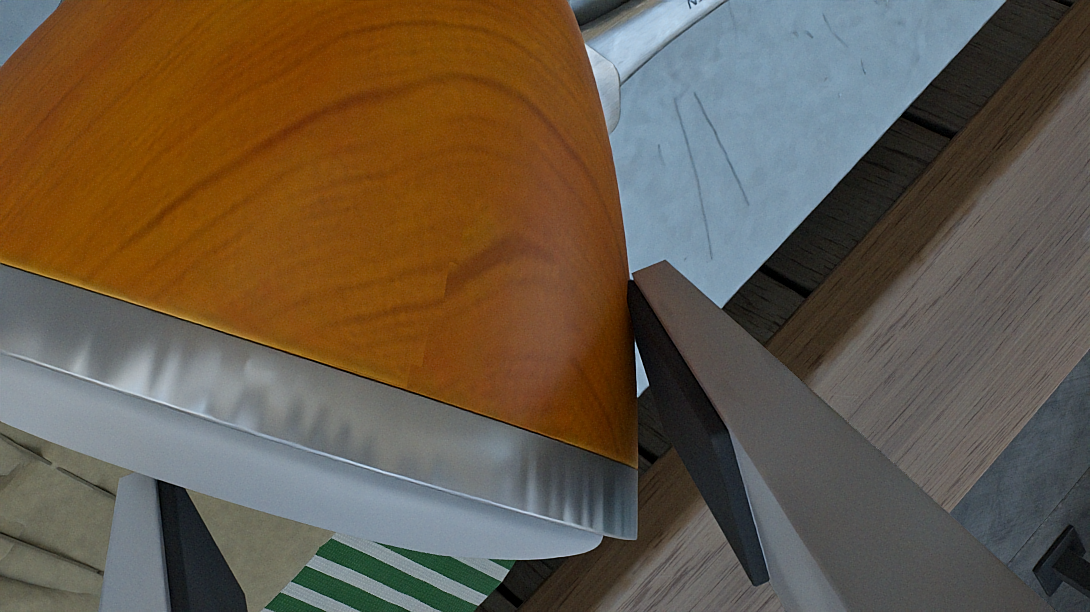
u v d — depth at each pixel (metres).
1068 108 0.677
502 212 0.161
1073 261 0.732
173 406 0.142
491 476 0.153
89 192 0.150
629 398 0.179
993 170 0.669
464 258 0.156
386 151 0.156
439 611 0.556
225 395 0.143
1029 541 2.972
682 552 0.647
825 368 0.652
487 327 0.156
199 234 0.148
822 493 0.146
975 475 0.760
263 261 0.148
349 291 0.149
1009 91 0.690
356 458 0.145
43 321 0.145
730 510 0.165
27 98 0.161
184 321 0.144
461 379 0.153
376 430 0.147
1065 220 0.713
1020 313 0.722
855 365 0.662
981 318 0.704
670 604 0.657
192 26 0.159
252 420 0.143
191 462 0.150
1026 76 0.690
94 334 0.144
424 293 0.153
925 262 0.662
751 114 0.591
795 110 0.604
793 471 0.149
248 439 0.146
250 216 0.149
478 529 0.159
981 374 0.724
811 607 0.151
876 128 0.637
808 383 0.651
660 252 0.594
